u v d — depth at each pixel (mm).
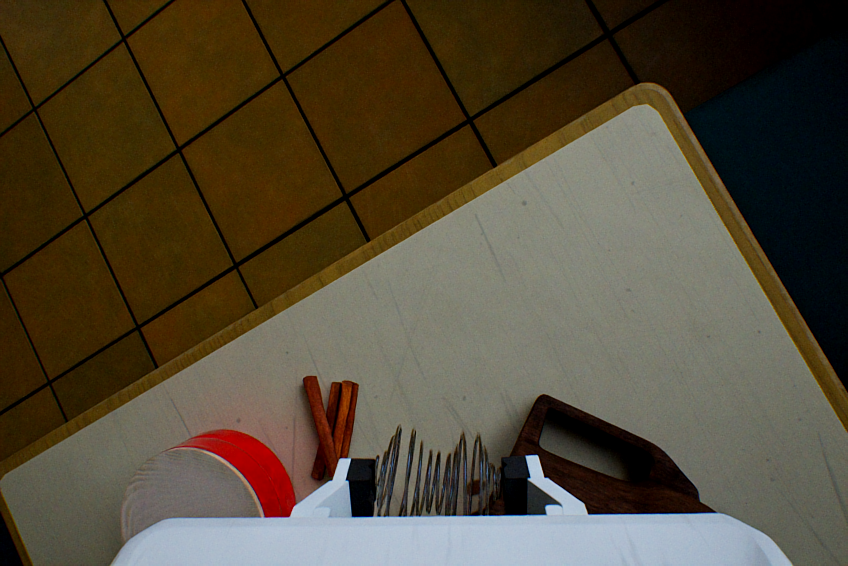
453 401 461
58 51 1446
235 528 186
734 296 408
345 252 1275
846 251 642
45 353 1487
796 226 653
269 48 1306
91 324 1449
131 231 1411
